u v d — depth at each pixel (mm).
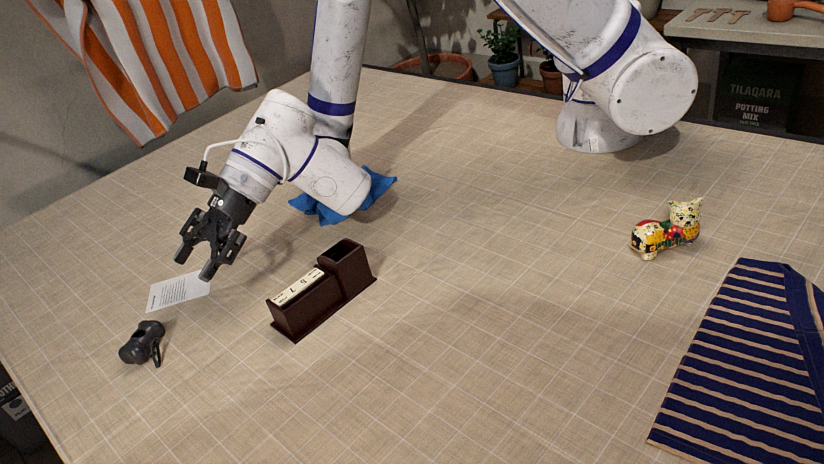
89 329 1108
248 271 1161
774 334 798
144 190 1547
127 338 1065
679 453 690
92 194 1589
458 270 1040
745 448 680
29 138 2138
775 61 2106
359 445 788
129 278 1222
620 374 799
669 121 1039
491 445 750
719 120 2257
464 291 993
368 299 1024
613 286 935
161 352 1016
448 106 1605
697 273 923
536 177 1234
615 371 805
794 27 1642
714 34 1750
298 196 1356
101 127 2303
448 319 947
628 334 852
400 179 1337
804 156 1114
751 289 870
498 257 1048
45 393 989
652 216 1058
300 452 797
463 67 3134
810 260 900
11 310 1211
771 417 704
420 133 1505
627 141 1245
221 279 1156
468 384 835
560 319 901
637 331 853
